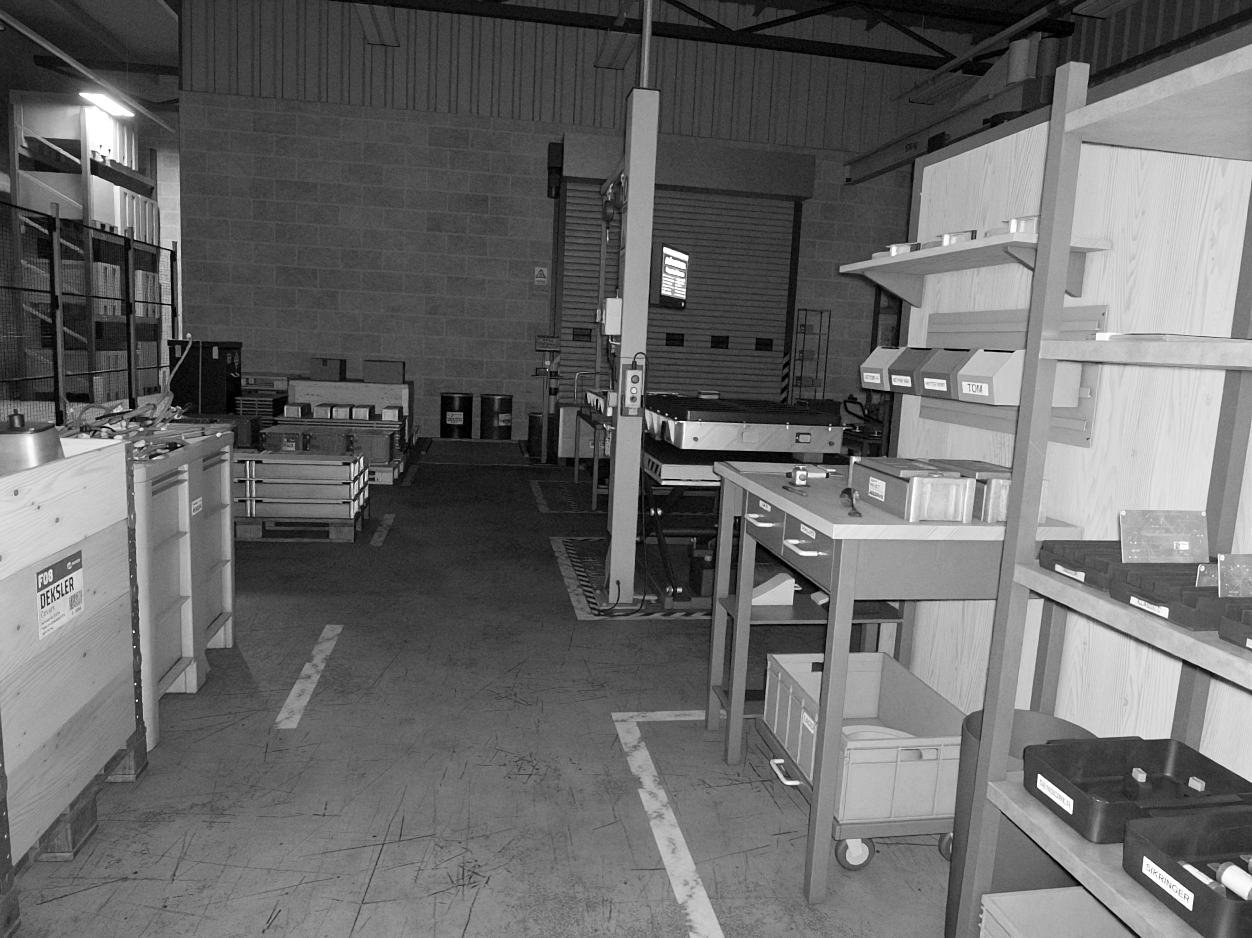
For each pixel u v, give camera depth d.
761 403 4.978
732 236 10.964
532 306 10.731
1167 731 1.688
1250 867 1.243
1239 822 1.300
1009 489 1.953
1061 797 1.393
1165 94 1.152
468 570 4.682
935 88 9.879
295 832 2.149
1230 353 1.045
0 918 1.669
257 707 2.850
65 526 1.913
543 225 10.604
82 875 1.926
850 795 2.029
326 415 8.158
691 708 3.030
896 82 11.203
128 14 12.002
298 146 9.989
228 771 2.427
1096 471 1.909
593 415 6.707
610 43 8.946
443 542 5.290
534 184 10.511
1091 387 1.919
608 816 2.304
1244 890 1.179
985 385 1.936
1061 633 1.976
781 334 11.271
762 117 10.975
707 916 1.911
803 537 2.071
